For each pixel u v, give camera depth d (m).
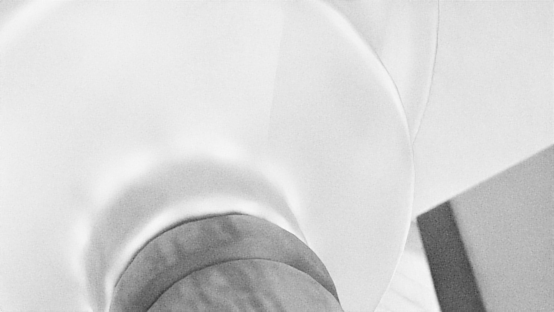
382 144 0.129
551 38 0.584
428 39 0.178
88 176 0.118
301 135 0.123
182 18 0.121
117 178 0.117
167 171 0.116
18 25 0.120
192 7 0.121
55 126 0.119
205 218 0.110
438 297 0.054
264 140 0.121
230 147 0.119
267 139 0.121
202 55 0.121
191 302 0.100
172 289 0.102
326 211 0.125
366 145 0.128
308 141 0.124
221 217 0.109
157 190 0.114
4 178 0.121
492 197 0.061
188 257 0.105
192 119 0.119
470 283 0.054
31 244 0.121
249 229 0.107
